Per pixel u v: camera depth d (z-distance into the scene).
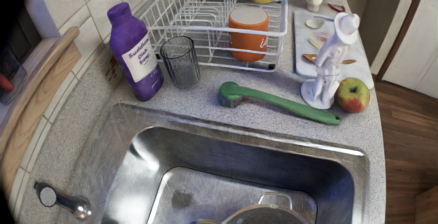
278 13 0.628
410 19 1.072
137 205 0.436
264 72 0.483
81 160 0.371
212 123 0.410
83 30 0.338
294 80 0.470
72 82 0.347
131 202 0.410
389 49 1.379
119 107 0.437
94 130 0.410
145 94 0.427
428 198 0.949
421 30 1.125
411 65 1.432
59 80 0.299
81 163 0.368
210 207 0.508
